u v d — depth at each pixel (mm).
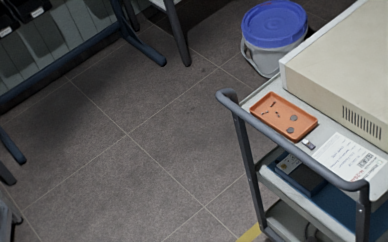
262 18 2475
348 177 1203
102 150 2461
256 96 1437
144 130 2488
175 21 2497
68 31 2797
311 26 2728
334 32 1379
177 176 2264
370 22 1375
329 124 1318
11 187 2429
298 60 1338
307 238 1757
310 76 1291
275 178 1595
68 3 2712
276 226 1812
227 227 2045
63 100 2760
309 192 1498
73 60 2904
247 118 1218
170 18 2486
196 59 2750
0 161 2314
